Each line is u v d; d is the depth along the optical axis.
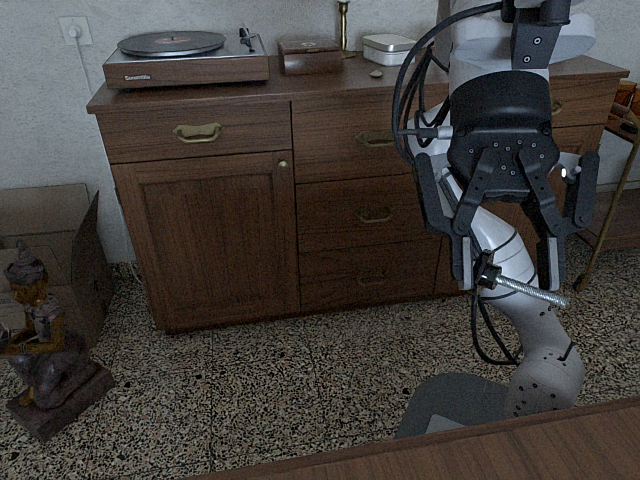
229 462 1.265
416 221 1.524
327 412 1.393
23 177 1.656
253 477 0.450
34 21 1.409
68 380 1.361
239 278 1.520
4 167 1.625
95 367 1.440
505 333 1.656
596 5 1.697
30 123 1.563
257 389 1.466
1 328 1.213
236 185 1.341
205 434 1.337
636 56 1.837
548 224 0.340
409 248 1.580
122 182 1.271
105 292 1.774
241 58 1.222
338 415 1.384
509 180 0.350
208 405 1.418
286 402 1.424
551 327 0.730
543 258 0.345
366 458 0.464
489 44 0.312
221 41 1.300
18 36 1.423
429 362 1.549
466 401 1.063
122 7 1.431
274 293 1.587
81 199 1.702
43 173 1.661
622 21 1.748
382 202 1.460
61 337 1.271
